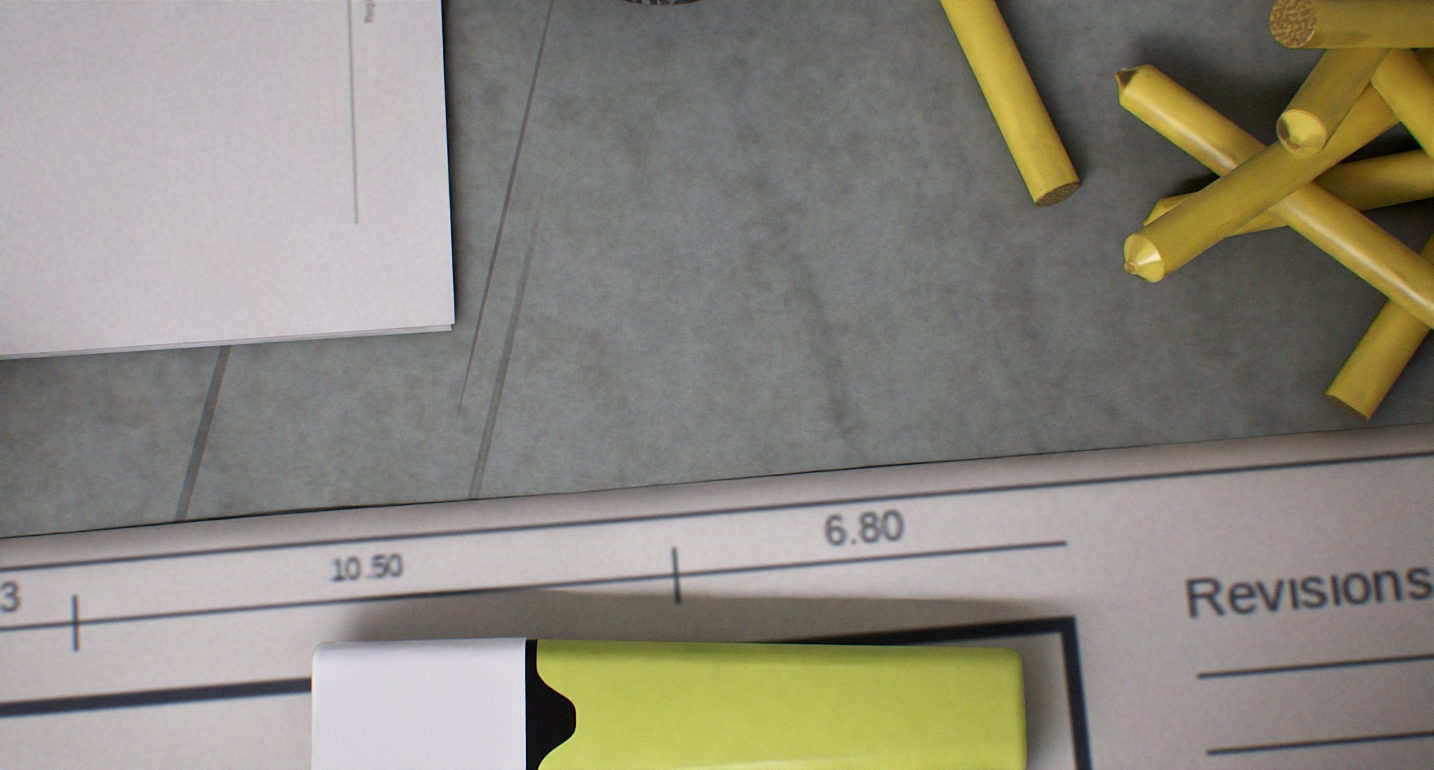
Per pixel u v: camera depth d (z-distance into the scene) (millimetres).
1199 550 544
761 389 555
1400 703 536
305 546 547
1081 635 540
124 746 539
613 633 543
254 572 546
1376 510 546
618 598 544
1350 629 540
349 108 569
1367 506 546
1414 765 533
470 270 562
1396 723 535
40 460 554
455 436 554
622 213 565
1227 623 540
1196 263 560
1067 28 573
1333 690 537
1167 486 548
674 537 547
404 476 552
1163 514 546
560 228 564
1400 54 542
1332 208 542
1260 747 534
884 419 553
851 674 524
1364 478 547
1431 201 562
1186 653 539
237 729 539
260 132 568
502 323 559
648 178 567
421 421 555
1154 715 536
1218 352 555
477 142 569
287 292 559
